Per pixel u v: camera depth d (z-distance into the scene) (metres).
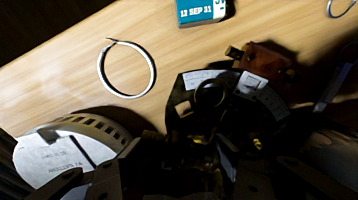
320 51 0.126
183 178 0.198
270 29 0.115
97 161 0.122
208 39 0.116
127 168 0.073
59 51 0.115
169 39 0.115
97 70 0.123
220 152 0.092
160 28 0.111
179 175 0.178
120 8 0.103
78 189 0.056
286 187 0.054
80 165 0.119
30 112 0.139
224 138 0.092
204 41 0.117
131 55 0.119
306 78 0.137
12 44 0.778
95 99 0.136
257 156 0.064
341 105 0.154
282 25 0.114
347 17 0.114
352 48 0.126
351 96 0.149
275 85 0.139
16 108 0.136
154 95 0.137
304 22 0.114
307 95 0.146
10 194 0.333
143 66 0.124
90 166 0.120
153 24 0.109
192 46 0.118
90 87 0.130
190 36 0.114
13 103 0.133
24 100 0.132
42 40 0.776
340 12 0.112
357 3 0.110
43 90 0.129
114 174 0.056
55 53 0.115
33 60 0.117
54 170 0.120
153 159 0.178
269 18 0.111
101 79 0.124
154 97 0.138
